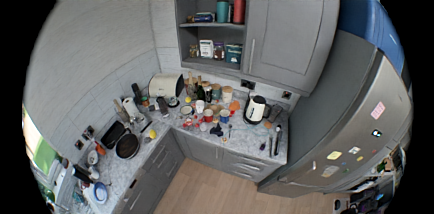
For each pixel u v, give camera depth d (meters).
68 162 0.414
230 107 1.186
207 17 0.663
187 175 1.536
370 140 0.253
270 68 0.669
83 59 0.484
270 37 0.551
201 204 1.250
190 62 0.882
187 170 1.590
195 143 1.154
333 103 0.438
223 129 1.020
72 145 0.480
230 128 1.028
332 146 0.406
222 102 1.262
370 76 0.168
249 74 0.777
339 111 0.376
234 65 0.843
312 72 0.560
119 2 0.523
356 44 0.220
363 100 0.216
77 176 0.351
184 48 0.869
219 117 1.115
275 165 0.896
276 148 0.870
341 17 0.280
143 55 1.119
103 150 0.730
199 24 0.659
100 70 0.694
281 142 0.920
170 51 1.220
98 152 0.742
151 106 1.121
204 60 0.905
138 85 1.200
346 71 0.331
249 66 0.686
